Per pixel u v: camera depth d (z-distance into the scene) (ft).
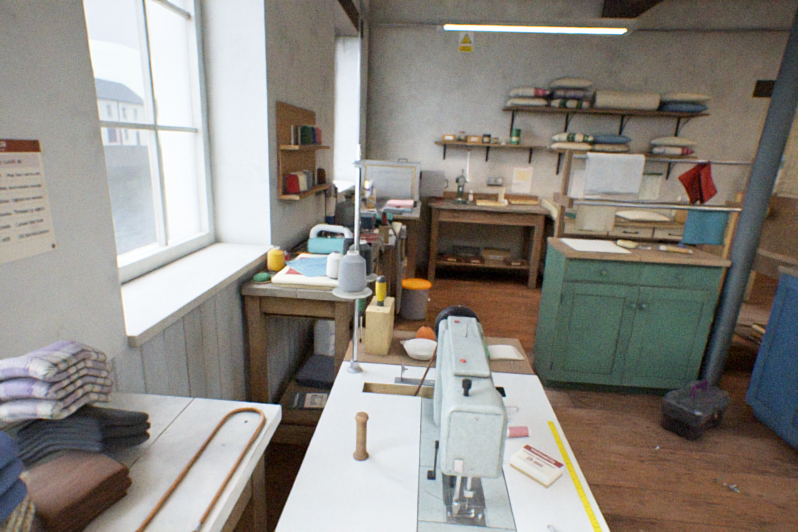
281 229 7.790
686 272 8.572
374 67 16.625
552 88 16.324
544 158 16.988
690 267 8.541
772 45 15.438
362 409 3.915
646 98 15.391
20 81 2.699
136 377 3.981
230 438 3.041
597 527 2.772
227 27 6.458
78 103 3.137
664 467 7.261
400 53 16.427
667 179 16.810
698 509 6.434
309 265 6.635
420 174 15.553
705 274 8.553
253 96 6.682
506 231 17.831
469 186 17.487
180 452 2.884
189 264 5.991
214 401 3.461
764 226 10.300
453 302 14.623
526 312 13.999
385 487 3.029
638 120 16.374
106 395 2.646
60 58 2.970
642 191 17.002
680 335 8.861
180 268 5.792
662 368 9.073
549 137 16.776
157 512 2.418
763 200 8.072
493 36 16.032
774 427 8.348
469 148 16.176
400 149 17.329
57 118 2.971
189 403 3.427
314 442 3.455
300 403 7.276
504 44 16.071
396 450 3.404
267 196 7.066
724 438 8.088
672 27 15.518
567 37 15.850
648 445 7.796
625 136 15.824
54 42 2.919
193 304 4.739
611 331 8.954
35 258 2.867
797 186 18.865
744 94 15.886
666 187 16.906
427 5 15.940
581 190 17.174
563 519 2.823
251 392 6.834
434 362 4.825
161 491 2.561
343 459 3.282
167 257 5.959
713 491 6.795
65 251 3.100
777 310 8.167
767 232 10.200
